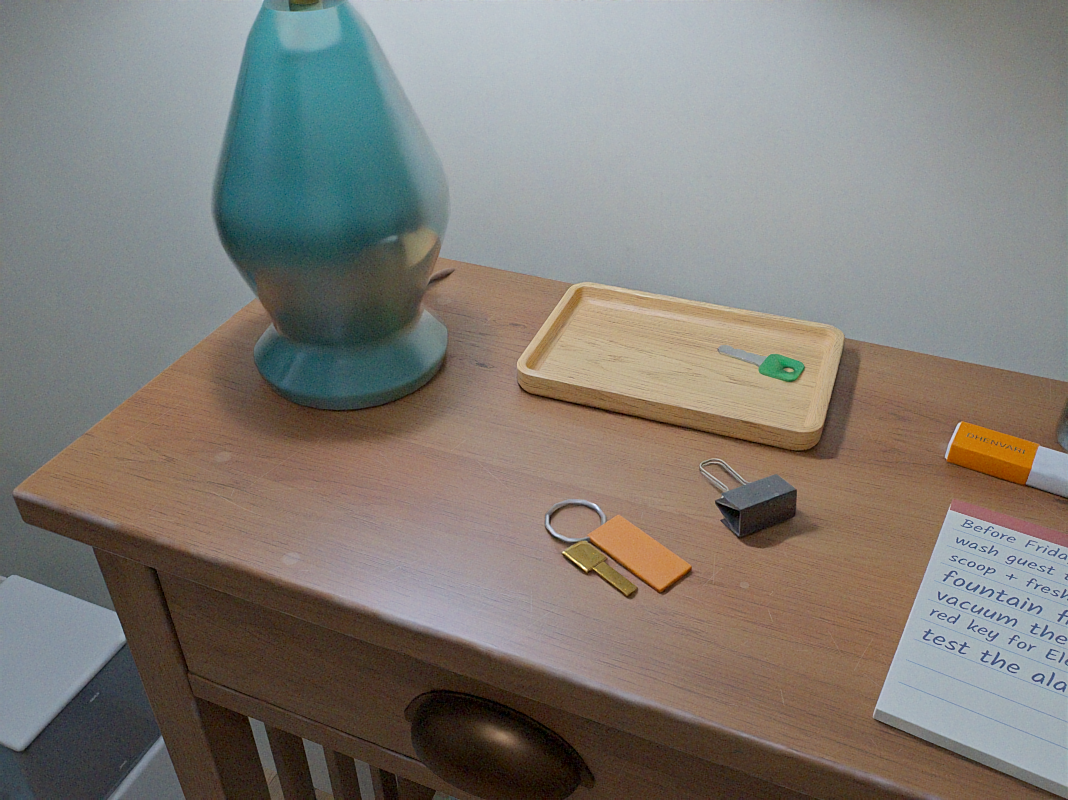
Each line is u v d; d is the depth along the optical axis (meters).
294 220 0.488
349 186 0.487
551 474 0.517
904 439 0.536
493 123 0.663
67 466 0.527
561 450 0.532
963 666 0.407
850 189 0.592
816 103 0.573
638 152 0.633
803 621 0.436
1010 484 0.506
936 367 0.590
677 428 0.546
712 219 0.638
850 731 0.391
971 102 0.540
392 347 0.564
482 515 0.493
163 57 0.742
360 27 0.486
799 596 0.447
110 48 0.757
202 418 0.559
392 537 0.481
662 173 0.634
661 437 0.540
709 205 0.634
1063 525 0.482
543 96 0.638
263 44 0.475
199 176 0.793
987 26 0.518
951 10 0.520
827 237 0.614
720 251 0.648
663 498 0.501
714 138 0.608
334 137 0.481
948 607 0.432
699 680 0.411
